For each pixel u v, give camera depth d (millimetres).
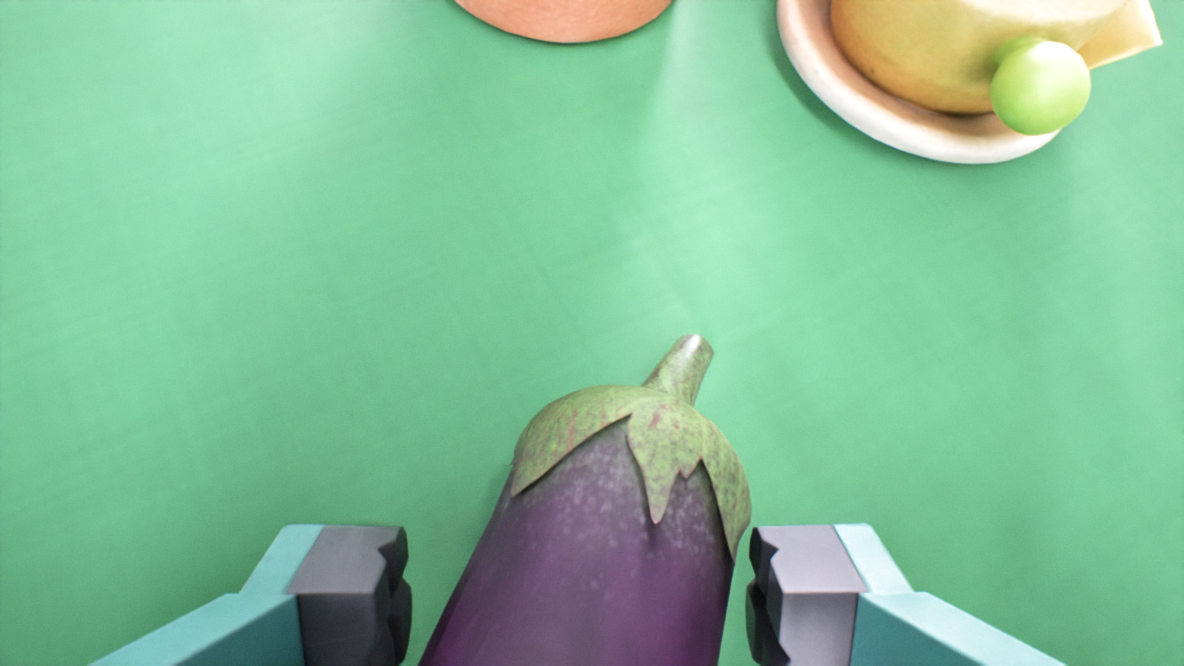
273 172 148
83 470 121
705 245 151
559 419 103
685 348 122
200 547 118
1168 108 182
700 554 95
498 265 145
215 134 151
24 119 148
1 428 122
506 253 146
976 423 141
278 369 132
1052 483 137
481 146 156
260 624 84
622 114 164
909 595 88
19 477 119
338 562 94
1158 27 195
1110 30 163
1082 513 135
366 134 155
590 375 137
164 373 129
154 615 113
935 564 129
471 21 171
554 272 145
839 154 165
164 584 115
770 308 147
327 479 124
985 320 151
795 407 138
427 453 128
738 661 119
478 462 128
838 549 97
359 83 160
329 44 164
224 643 80
